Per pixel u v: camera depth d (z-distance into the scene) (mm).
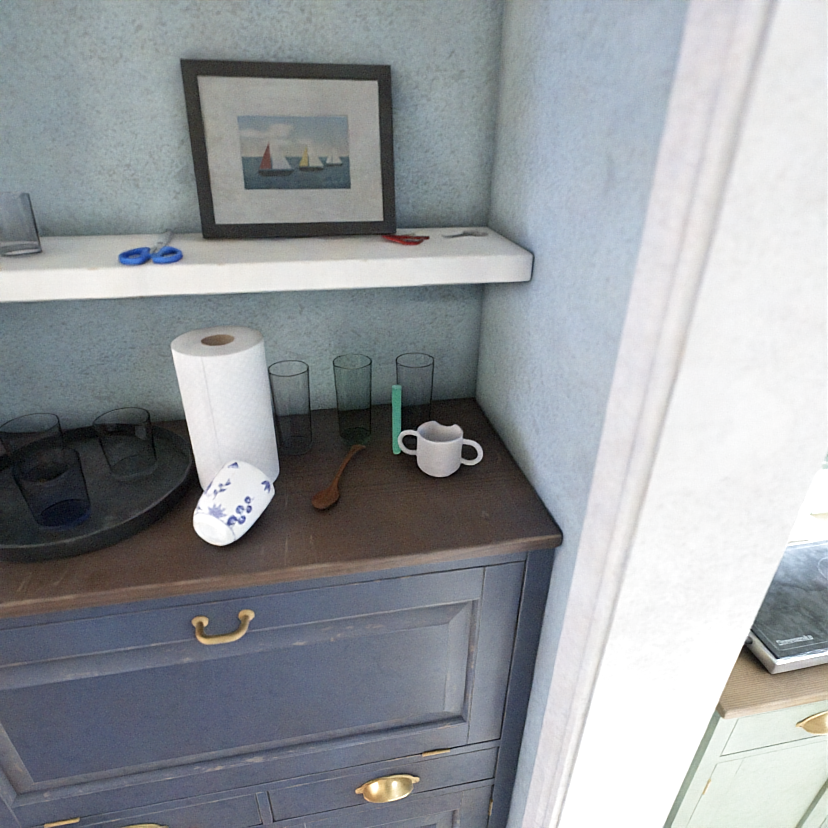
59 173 831
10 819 864
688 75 433
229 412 773
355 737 943
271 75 802
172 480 863
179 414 1049
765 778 1208
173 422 1040
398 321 1044
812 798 1309
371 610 796
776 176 431
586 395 681
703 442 550
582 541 676
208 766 900
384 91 835
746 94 403
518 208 846
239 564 716
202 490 855
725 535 623
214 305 966
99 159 832
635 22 527
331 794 998
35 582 684
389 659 856
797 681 1047
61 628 706
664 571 633
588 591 677
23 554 703
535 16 736
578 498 725
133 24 765
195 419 784
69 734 802
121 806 901
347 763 963
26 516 783
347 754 950
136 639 738
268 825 1006
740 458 570
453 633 861
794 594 1177
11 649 707
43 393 982
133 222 881
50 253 762
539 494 855
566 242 701
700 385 515
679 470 562
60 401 995
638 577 629
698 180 438
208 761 903
